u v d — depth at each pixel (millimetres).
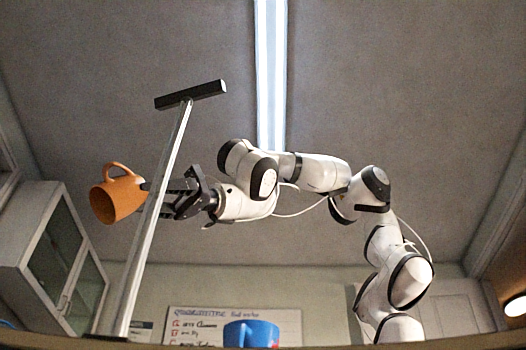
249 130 2146
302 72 1913
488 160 2238
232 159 989
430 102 1996
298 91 1983
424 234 2684
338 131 2137
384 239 1065
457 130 2105
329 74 1916
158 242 2786
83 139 2197
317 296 2723
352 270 2884
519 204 2134
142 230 582
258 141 2156
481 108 2003
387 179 1155
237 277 2856
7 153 1993
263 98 1948
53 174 2381
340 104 2026
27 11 1680
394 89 1956
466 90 1937
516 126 2067
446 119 2061
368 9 1690
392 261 964
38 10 1682
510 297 3293
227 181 2390
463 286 2566
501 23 1679
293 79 1940
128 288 498
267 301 2700
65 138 2193
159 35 1792
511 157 2216
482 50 1782
